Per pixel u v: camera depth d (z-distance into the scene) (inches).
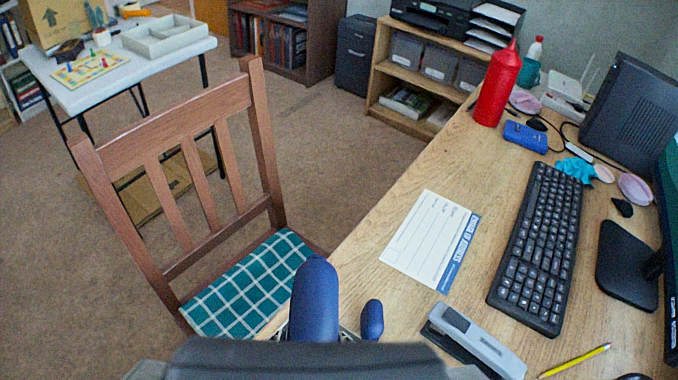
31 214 55.53
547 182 27.42
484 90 32.24
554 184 27.27
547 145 31.47
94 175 18.90
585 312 19.50
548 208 25.11
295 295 6.91
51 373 36.51
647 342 17.63
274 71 99.03
